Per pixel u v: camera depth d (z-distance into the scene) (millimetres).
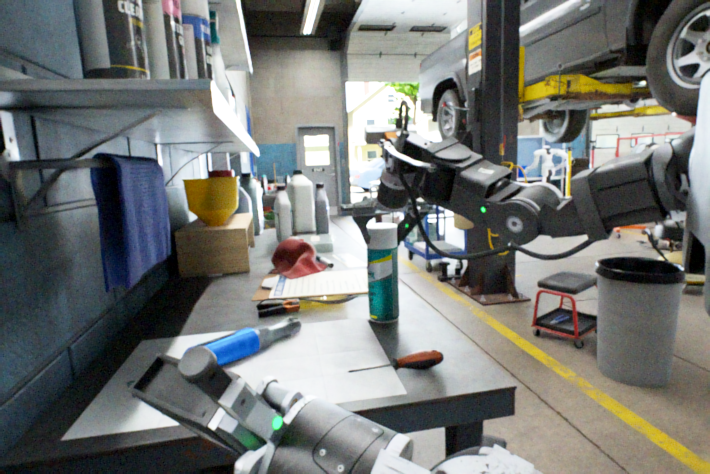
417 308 897
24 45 582
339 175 10031
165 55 573
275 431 186
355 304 940
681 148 393
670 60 2676
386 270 803
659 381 2171
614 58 3580
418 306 910
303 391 583
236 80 4925
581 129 6112
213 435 200
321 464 182
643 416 1941
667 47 2681
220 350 647
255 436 201
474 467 173
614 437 1805
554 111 6446
